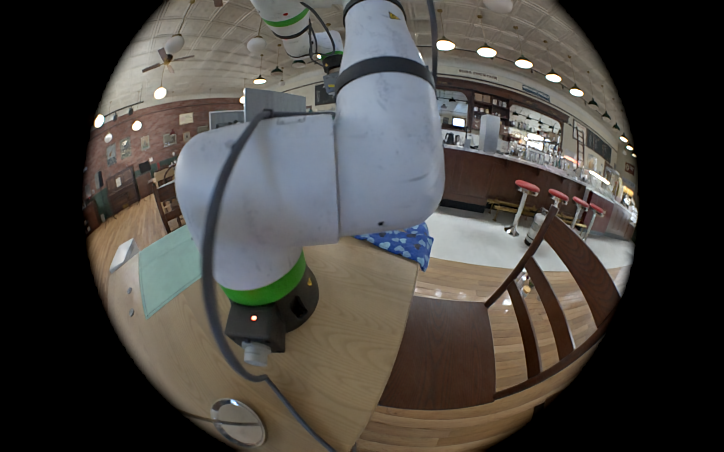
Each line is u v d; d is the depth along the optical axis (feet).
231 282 0.394
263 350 0.350
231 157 0.227
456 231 5.567
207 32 3.610
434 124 0.444
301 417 0.194
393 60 0.382
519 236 4.837
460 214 6.843
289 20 0.674
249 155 0.320
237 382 0.246
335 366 0.427
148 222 4.365
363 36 0.417
